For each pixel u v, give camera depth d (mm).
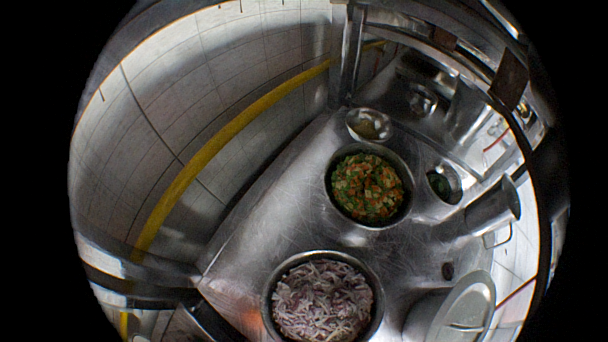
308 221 297
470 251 245
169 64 108
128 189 114
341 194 265
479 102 271
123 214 106
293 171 353
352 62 391
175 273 152
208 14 102
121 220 101
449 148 415
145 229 128
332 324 158
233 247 263
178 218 240
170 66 111
